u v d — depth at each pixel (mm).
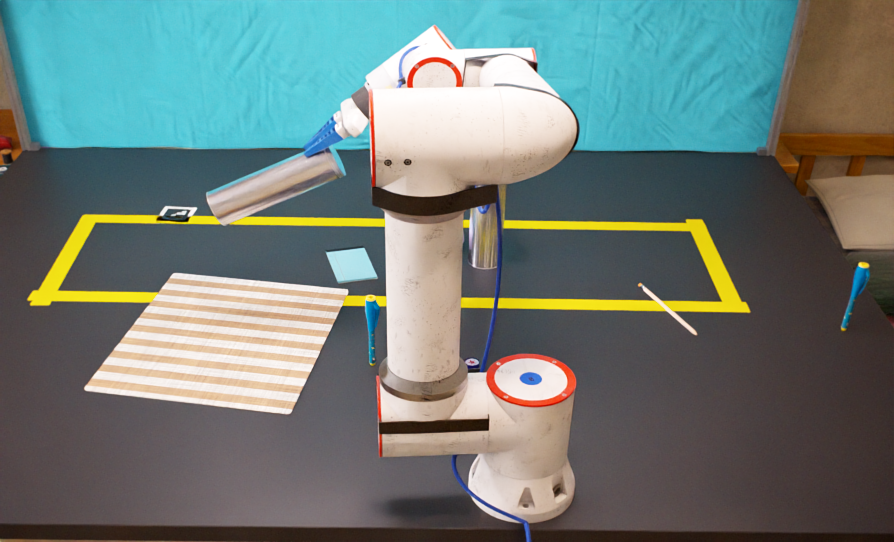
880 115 3052
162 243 2066
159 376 1676
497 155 1094
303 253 2031
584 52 2321
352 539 1400
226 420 1582
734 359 1723
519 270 1976
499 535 1391
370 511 1412
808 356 1731
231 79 2368
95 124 2444
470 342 1765
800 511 1414
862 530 1383
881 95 3014
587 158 2425
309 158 1638
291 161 1647
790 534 1382
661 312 1848
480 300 1882
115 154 2441
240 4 2266
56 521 1395
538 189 2281
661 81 2360
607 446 1531
